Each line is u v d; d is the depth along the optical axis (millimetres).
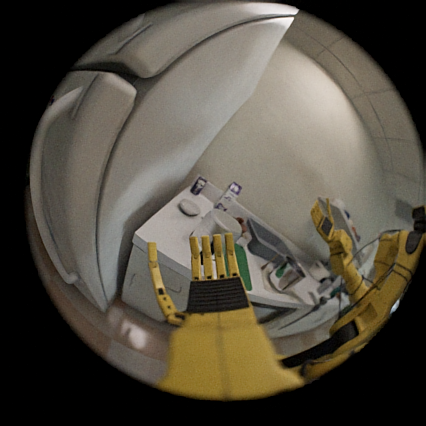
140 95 107
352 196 945
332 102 669
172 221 432
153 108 139
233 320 90
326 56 339
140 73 70
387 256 170
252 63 246
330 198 941
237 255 515
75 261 100
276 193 916
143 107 119
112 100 65
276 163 852
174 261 297
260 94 700
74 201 79
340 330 129
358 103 548
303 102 702
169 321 88
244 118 759
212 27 51
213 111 380
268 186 900
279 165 857
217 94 289
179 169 541
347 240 348
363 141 757
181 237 396
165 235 351
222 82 245
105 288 264
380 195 963
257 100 716
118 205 213
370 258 1474
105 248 215
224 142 807
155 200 482
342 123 727
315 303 467
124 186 203
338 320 188
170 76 109
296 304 415
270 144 813
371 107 403
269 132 788
